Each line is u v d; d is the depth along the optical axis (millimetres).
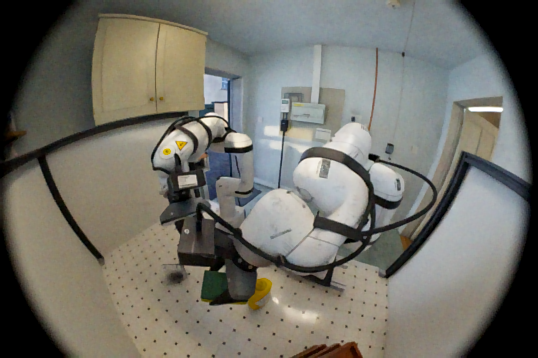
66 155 207
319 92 1554
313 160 192
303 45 1334
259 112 2170
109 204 428
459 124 574
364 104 1331
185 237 149
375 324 257
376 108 1266
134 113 686
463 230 131
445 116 725
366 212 151
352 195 154
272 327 314
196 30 729
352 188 158
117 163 439
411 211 1347
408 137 1152
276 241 150
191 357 182
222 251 173
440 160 881
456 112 554
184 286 412
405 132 1156
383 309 299
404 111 1069
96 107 428
